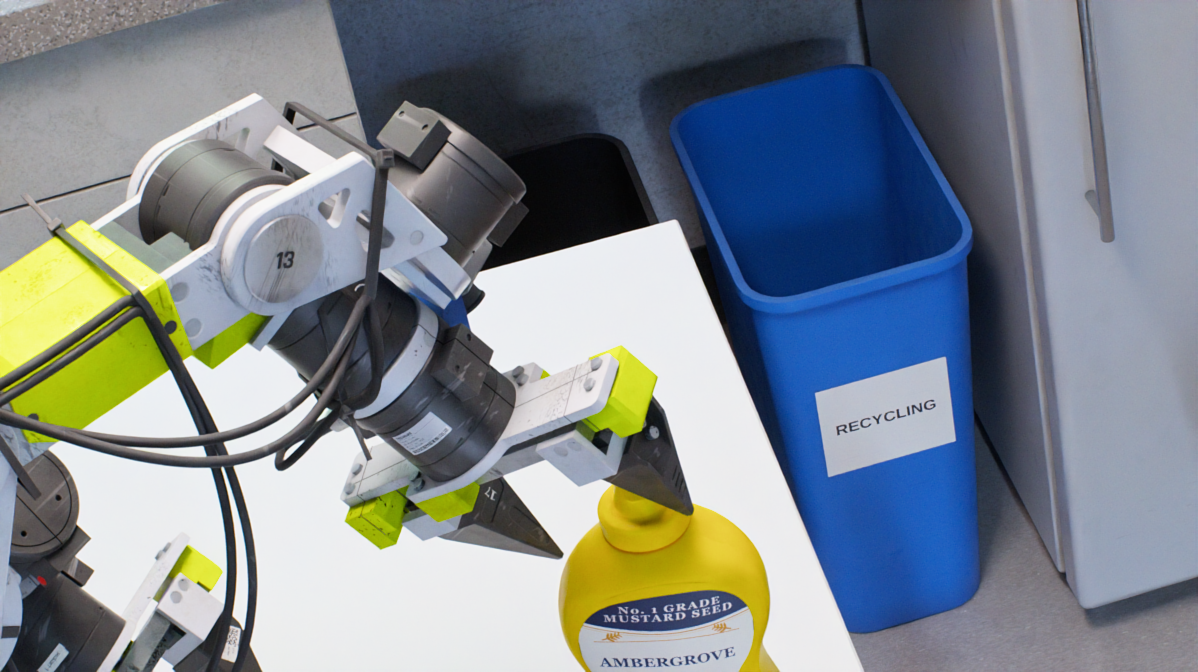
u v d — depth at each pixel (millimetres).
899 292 2533
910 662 2743
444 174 1225
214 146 1186
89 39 2196
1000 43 2399
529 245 2813
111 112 2235
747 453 1600
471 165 1226
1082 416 2555
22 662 1359
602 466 1244
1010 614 2769
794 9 3001
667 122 3047
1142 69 2362
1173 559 2676
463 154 1226
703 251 3140
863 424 2616
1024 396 2686
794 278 2892
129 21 2150
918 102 2804
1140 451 2593
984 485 2920
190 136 1198
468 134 1226
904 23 2764
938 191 2612
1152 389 2555
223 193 1152
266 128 1221
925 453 2655
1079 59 2344
